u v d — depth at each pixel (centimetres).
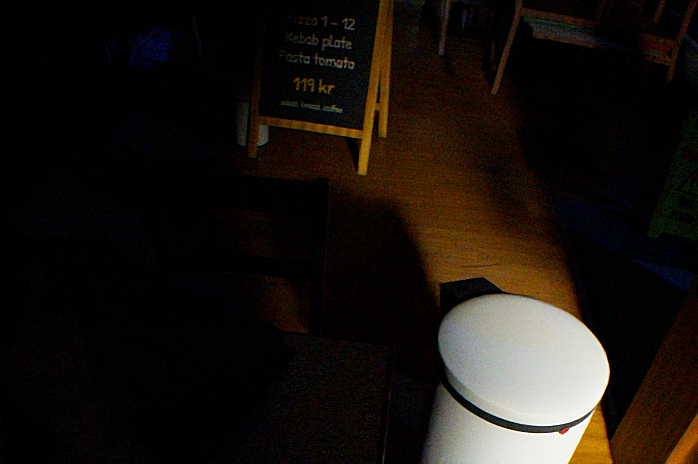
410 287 244.6
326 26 254.9
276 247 255.9
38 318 117.1
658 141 356.3
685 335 155.3
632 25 259.7
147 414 97.1
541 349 124.4
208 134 316.6
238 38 417.9
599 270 260.5
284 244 257.4
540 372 120.7
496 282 250.2
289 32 259.7
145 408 97.2
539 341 125.8
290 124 286.3
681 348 157.3
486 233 271.1
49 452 97.9
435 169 303.4
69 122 327.2
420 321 233.0
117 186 282.6
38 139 314.7
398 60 400.0
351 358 114.0
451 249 261.8
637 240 279.7
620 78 408.0
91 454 98.8
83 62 389.5
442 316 144.6
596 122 362.2
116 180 286.0
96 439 100.6
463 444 128.8
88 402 105.1
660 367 169.4
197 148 306.5
